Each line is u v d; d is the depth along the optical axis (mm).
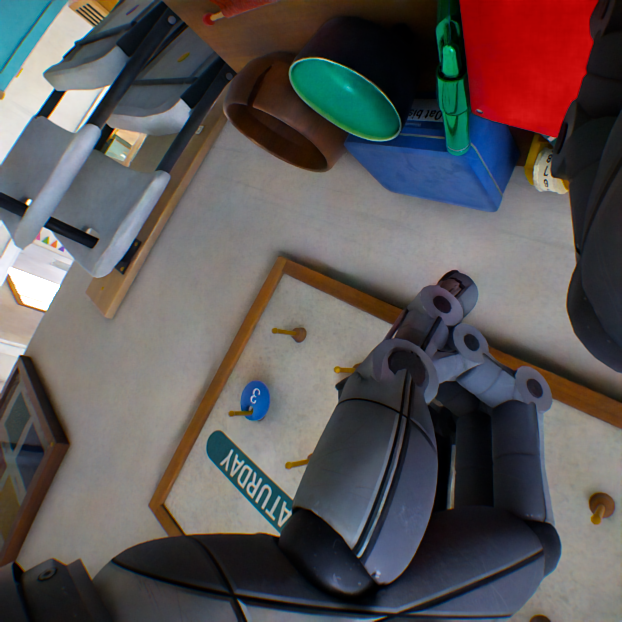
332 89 443
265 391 521
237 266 716
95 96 2289
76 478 721
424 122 422
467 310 162
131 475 648
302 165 593
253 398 529
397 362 119
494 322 453
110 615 64
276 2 416
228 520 499
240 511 496
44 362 964
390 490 86
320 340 540
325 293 568
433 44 369
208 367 654
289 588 73
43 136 837
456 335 142
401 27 358
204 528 512
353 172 662
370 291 554
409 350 126
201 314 715
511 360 405
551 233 459
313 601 73
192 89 750
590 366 386
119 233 695
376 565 78
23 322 3731
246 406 532
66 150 601
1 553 714
